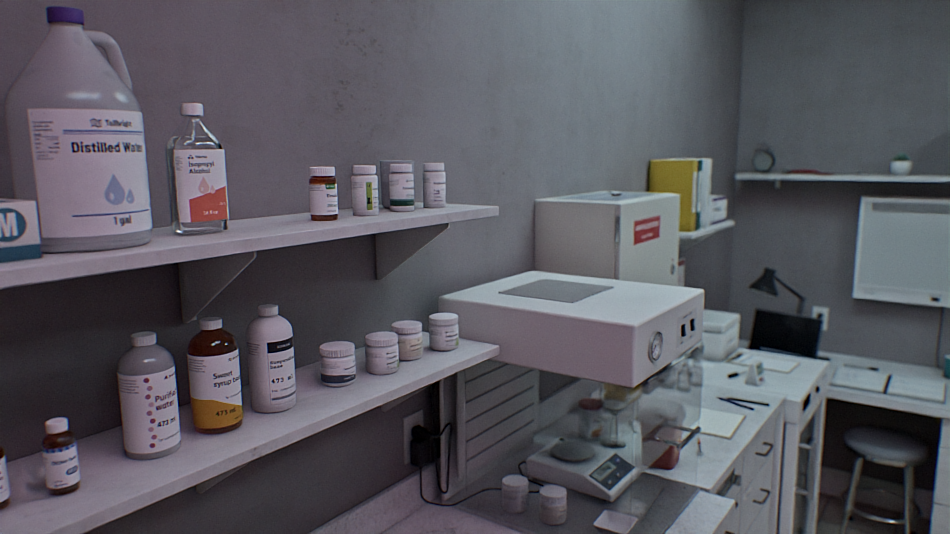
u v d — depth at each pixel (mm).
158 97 1098
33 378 986
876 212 3267
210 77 1167
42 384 997
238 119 1218
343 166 1427
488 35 1791
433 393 1738
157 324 1130
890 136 3262
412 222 1248
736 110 3591
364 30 1440
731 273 3774
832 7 3324
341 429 1489
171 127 1119
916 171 3222
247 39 1218
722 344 2885
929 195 3206
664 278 2213
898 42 3192
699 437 2108
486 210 1431
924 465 3373
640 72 2578
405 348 1405
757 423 2210
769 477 2466
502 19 1835
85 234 834
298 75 1314
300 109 1325
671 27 2782
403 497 1651
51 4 962
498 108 1857
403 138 1566
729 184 3607
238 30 1202
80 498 863
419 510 1697
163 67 1100
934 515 2870
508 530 1605
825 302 3524
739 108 3630
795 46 3438
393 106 1530
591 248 1964
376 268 1532
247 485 1303
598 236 1947
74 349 1028
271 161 1282
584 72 2227
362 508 1538
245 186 1242
